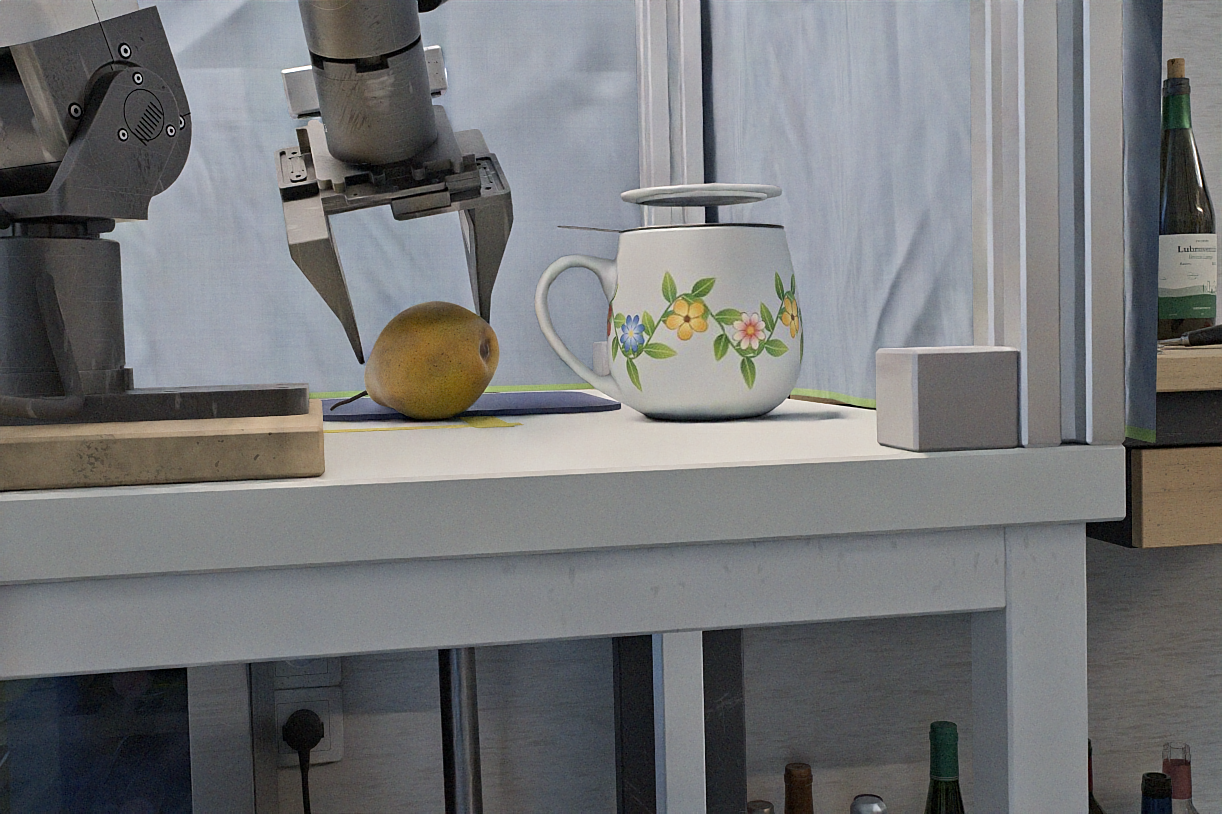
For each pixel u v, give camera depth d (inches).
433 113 29.19
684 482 18.94
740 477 19.09
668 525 18.92
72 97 20.56
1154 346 20.20
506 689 63.73
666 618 19.39
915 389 19.63
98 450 17.90
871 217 29.87
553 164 42.56
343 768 62.53
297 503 17.95
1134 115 20.85
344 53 27.26
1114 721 69.50
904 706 67.38
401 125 28.29
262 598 18.31
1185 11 68.34
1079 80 19.96
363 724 62.60
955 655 67.75
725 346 26.33
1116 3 19.82
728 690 47.97
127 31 21.39
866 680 66.96
